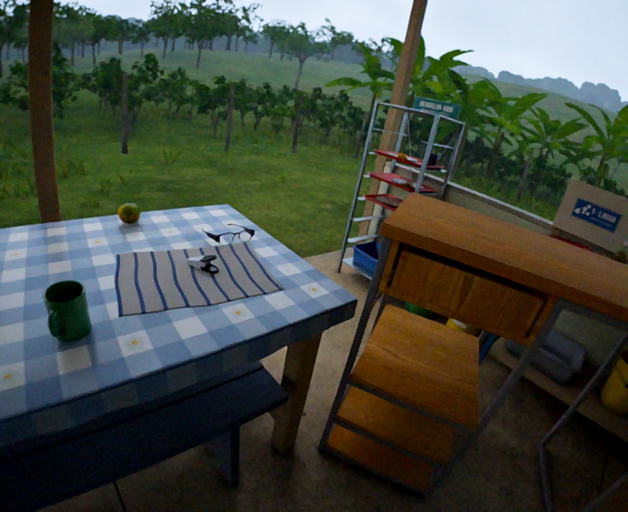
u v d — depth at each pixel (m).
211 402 0.837
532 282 0.688
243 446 1.151
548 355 1.459
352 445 1.178
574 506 1.021
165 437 0.707
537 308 0.697
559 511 1.005
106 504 0.817
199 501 0.918
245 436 1.194
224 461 0.965
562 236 1.702
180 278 0.817
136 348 0.571
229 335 0.666
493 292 0.732
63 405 0.428
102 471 0.583
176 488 0.938
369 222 2.819
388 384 0.980
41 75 0.961
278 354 1.666
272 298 0.822
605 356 1.570
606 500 0.751
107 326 0.602
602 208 1.489
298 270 0.981
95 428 0.670
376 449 1.175
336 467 1.140
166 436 0.710
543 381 1.452
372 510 0.996
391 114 2.461
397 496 1.055
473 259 0.732
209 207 1.324
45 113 1.029
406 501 1.039
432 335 1.260
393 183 2.145
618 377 1.266
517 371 0.766
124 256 0.852
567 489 1.098
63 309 0.503
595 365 1.616
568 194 1.619
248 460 1.101
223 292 0.801
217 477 1.013
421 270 0.792
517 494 1.082
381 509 1.002
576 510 1.003
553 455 1.268
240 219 1.266
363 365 1.043
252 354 0.687
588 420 1.488
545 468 1.175
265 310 0.771
